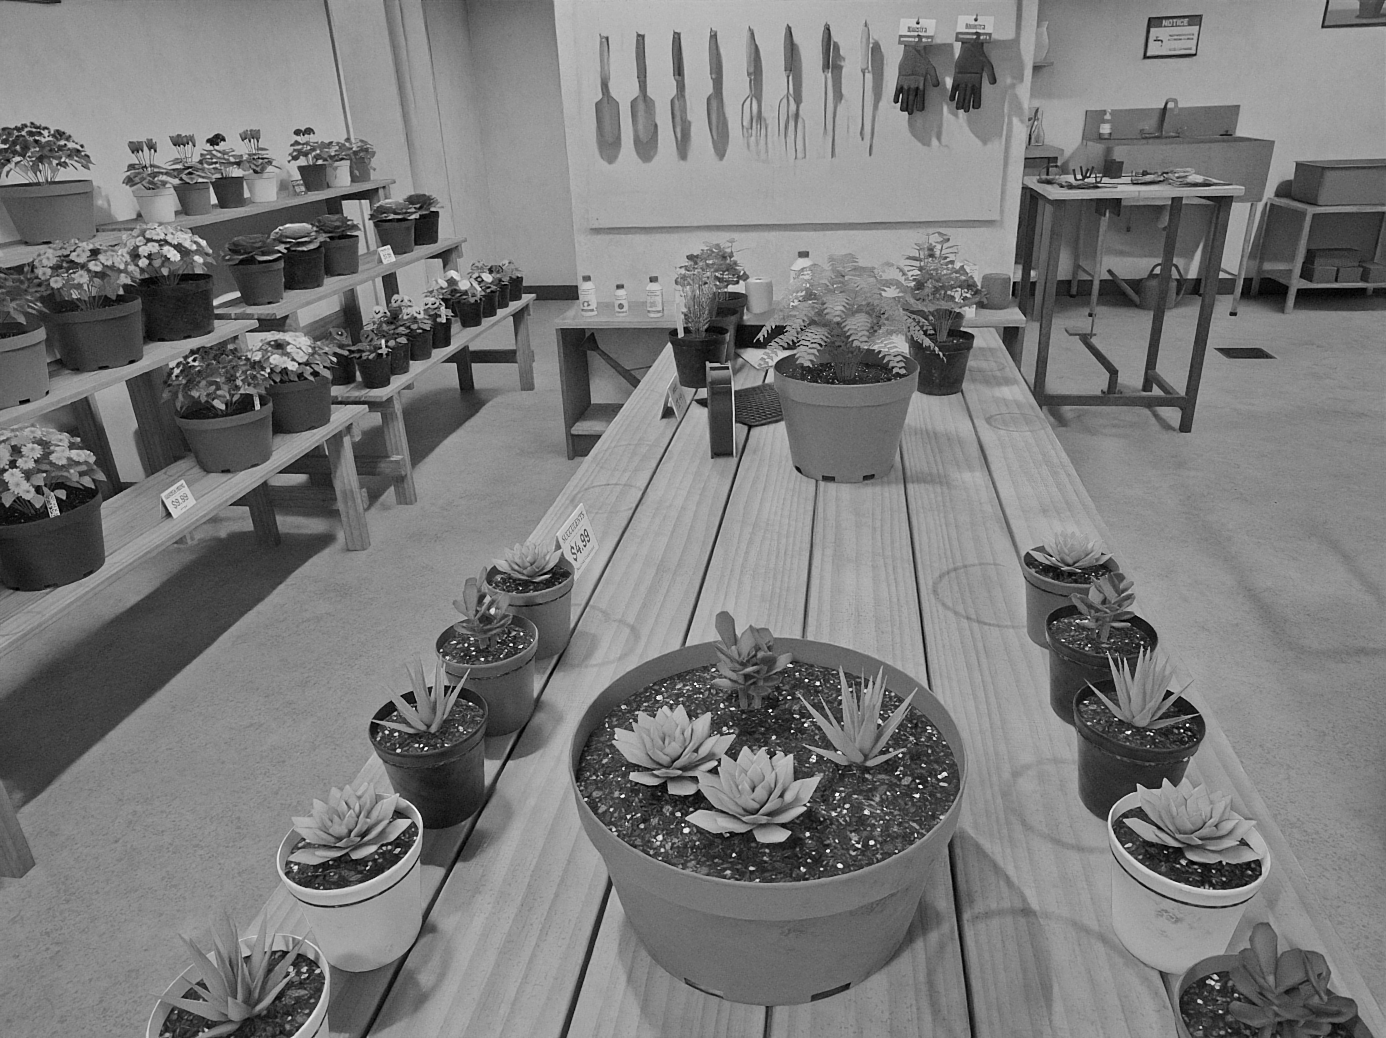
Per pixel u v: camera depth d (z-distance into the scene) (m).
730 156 3.383
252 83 3.754
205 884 1.699
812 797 0.594
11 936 1.608
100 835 1.825
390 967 0.620
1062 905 0.645
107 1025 1.443
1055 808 0.730
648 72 3.313
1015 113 3.205
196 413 2.433
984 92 3.180
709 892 0.518
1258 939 0.448
